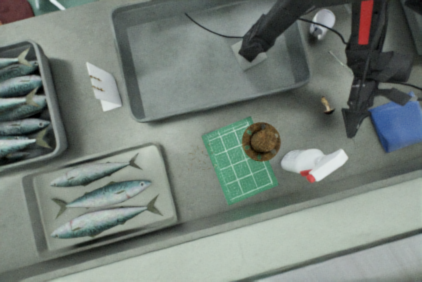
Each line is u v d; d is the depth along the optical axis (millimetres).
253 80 720
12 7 1542
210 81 720
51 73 718
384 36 394
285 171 709
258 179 704
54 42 723
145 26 727
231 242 510
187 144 711
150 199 697
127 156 703
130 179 700
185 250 535
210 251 492
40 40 723
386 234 373
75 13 728
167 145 710
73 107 713
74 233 653
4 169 636
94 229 653
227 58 724
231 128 711
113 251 598
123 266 539
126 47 699
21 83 660
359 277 236
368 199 545
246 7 733
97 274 533
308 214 553
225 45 726
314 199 587
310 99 721
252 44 603
